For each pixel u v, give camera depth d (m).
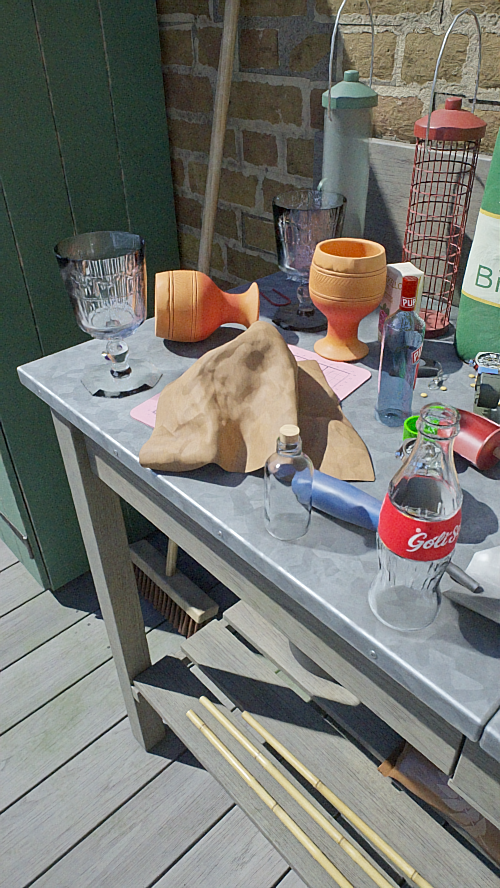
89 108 1.110
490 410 0.668
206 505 0.556
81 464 0.817
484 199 0.659
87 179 1.163
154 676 1.103
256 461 0.585
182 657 1.154
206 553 0.666
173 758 1.234
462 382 0.722
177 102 1.205
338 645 0.541
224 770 0.966
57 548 1.500
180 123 1.225
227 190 1.203
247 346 0.611
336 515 0.521
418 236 0.805
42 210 1.129
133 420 0.671
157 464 0.587
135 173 1.225
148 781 1.201
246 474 0.591
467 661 0.421
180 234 1.375
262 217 1.168
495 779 0.451
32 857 1.096
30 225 1.126
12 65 0.997
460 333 0.743
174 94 1.202
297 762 0.962
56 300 1.223
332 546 0.511
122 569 0.961
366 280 0.698
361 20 0.861
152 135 1.215
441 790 0.883
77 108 1.095
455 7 0.764
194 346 0.810
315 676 1.096
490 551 0.482
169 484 0.582
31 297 1.185
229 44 0.991
